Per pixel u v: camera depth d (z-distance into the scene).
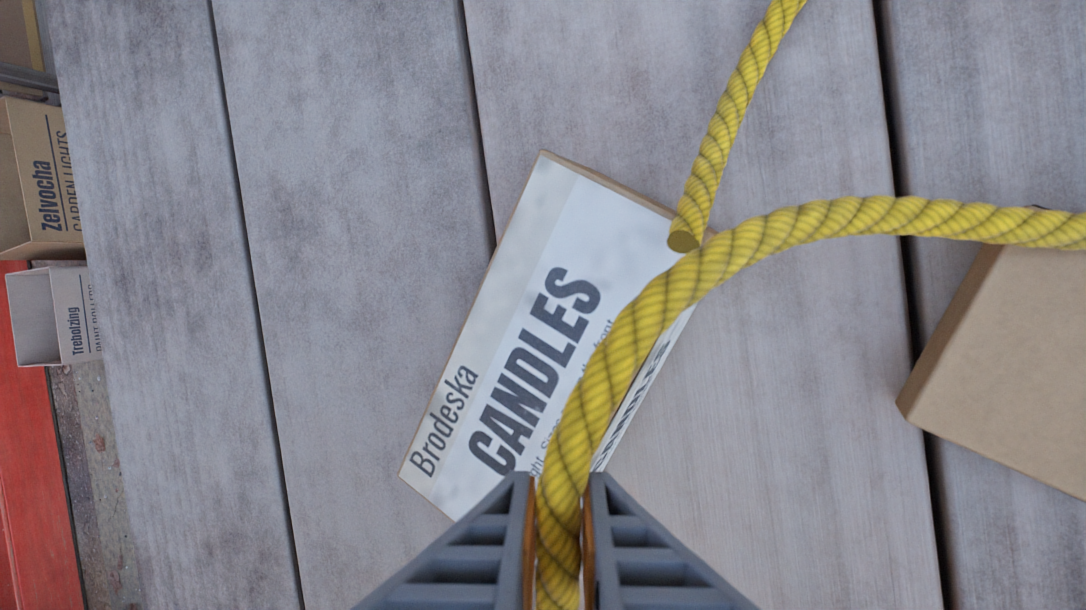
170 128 0.315
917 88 0.172
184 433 0.333
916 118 0.173
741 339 0.200
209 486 0.328
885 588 0.188
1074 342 0.145
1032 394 0.149
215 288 0.311
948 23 0.168
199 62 0.301
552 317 0.179
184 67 0.306
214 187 0.305
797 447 0.195
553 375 0.180
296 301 0.287
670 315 0.107
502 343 0.187
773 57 0.188
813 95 0.184
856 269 0.183
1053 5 0.158
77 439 1.848
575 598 0.110
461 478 0.198
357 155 0.263
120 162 0.336
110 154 0.340
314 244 0.279
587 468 0.104
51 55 1.634
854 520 0.190
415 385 0.261
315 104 0.271
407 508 0.269
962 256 0.171
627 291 0.168
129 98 0.328
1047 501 0.168
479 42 0.232
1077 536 0.166
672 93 0.202
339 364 0.279
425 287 0.254
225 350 0.312
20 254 1.526
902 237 0.195
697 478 0.211
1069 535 0.167
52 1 0.351
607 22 0.210
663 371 0.212
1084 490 0.146
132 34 0.322
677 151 0.203
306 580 0.302
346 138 0.265
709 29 0.195
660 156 0.206
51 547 1.833
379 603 0.077
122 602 1.824
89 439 1.821
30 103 1.455
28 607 1.765
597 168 0.216
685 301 0.108
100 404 1.779
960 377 0.155
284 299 0.290
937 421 0.158
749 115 0.193
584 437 0.102
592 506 0.101
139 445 0.353
